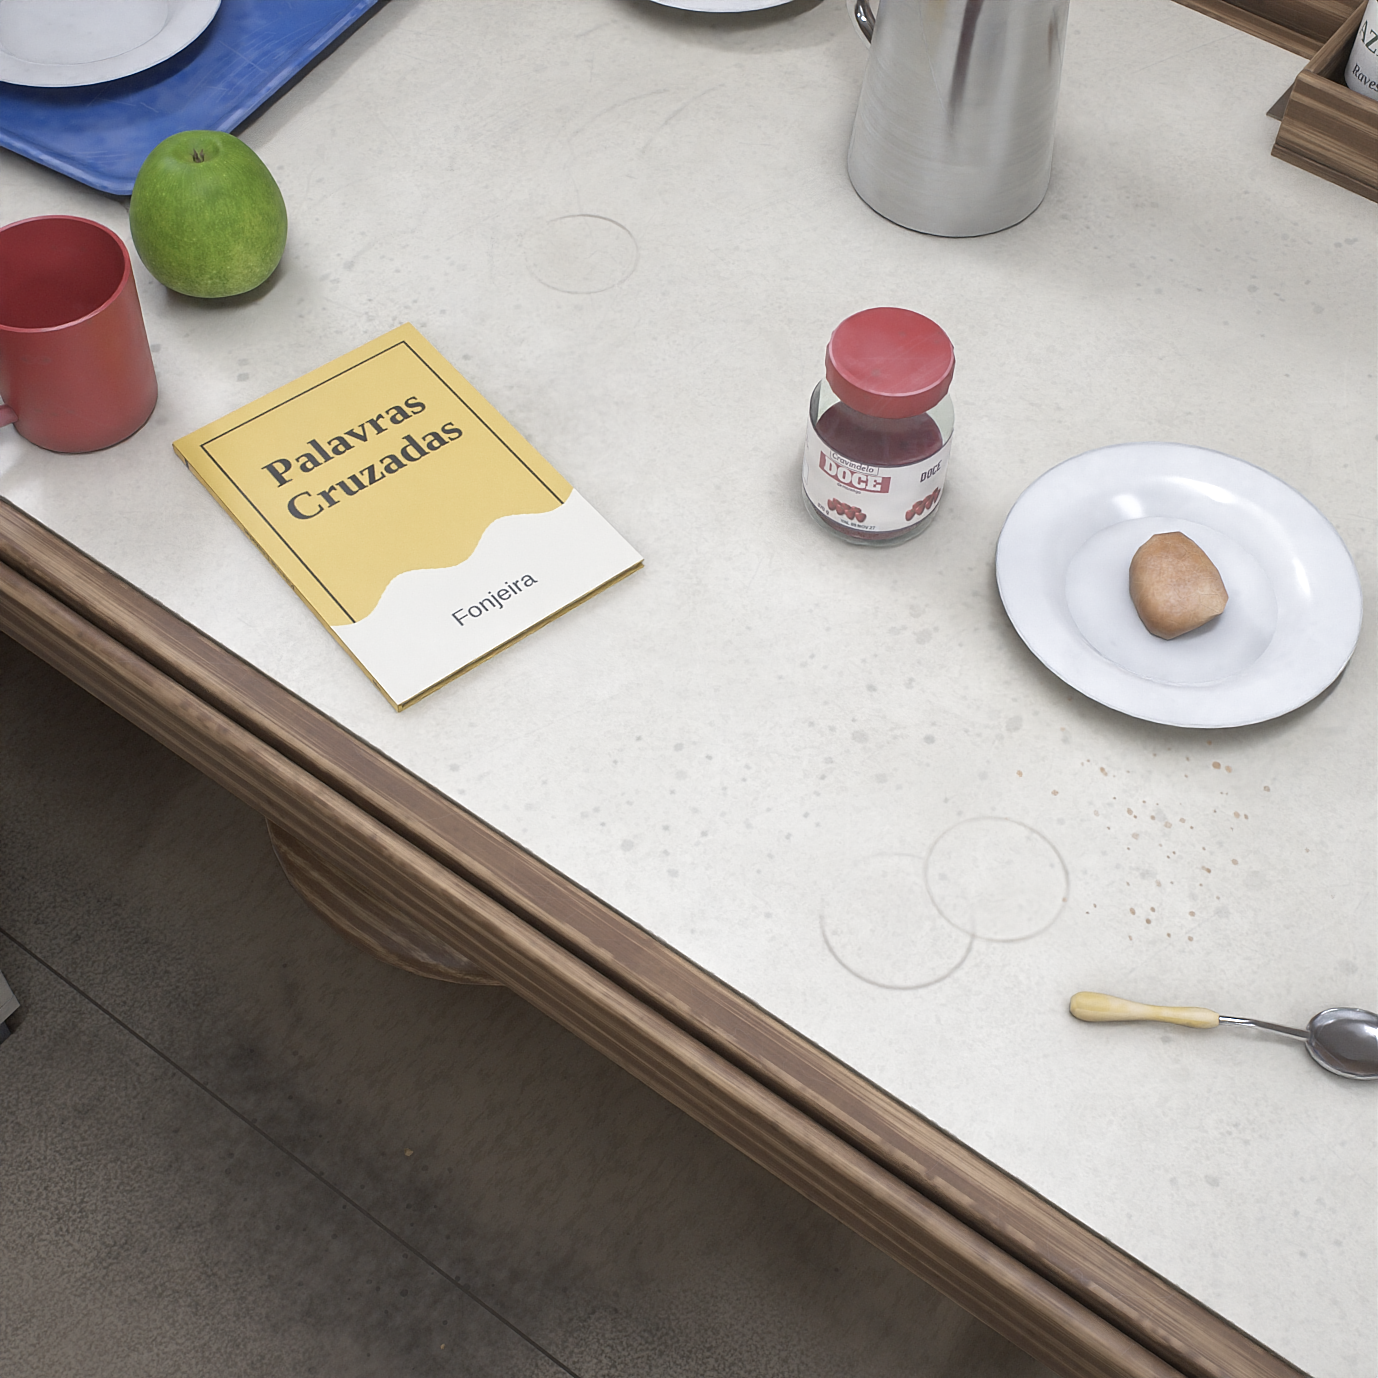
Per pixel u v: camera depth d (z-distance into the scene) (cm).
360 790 88.9
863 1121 80.2
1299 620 93.2
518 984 88.4
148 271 107.4
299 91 116.3
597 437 101.2
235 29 119.1
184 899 170.8
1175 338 106.0
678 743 90.5
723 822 88.1
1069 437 101.8
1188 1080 81.4
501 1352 149.2
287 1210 155.2
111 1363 148.1
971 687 92.6
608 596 95.3
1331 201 112.6
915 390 89.5
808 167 113.4
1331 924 85.8
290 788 89.8
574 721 91.1
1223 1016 81.9
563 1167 157.6
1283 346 105.9
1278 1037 82.6
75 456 99.7
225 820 175.4
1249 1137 80.1
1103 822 88.5
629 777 89.4
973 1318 151.3
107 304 93.5
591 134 114.6
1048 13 100.6
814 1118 81.6
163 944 168.3
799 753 90.3
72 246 98.2
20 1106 159.7
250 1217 154.8
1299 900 86.4
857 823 88.2
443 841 87.3
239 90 115.8
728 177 112.7
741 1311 151.3
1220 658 93.0
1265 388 104.1
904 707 91.9
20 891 170.9
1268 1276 76.8
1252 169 114.0
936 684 92.7
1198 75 118.8
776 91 117.2
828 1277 152.9
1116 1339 75.9
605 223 110.3
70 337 93.2
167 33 115.2
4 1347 148.7
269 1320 150.2
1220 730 91.5
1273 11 122.0
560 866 86.7
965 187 107.5
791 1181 83.9
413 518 97.0
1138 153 114.6
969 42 100.9
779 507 98.7
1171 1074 81.6
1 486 98.5
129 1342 149.1
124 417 99.0
